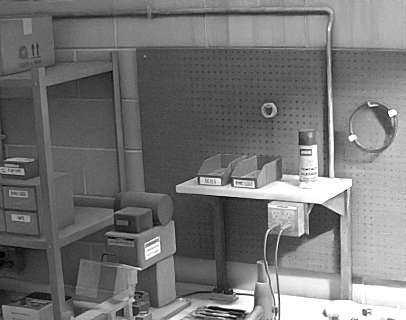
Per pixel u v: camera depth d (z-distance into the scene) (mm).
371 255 3815
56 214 3845
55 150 4374
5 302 4544
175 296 3982
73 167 4356
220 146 3972
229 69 3856
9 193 3930
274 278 4065
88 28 4119
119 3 4018
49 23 4018
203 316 3788
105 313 3696
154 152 4117
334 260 3892
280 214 3562
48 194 3793
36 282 4643
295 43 3731
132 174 4229
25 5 4228
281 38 3750
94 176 4320
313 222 3885
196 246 4157
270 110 3829
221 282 4110
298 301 3960
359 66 3618
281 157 3866
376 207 3749
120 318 3808
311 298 3985
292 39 3732
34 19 3940
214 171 3872
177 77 3968
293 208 3533
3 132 4478
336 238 3861
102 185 4315
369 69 3604
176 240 4193
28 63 3947
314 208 3866
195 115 3982
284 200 3591
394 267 3786
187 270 4242
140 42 4027
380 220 3757
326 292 3977
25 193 3893
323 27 3662
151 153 4125
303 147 3606
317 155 3643
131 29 4028
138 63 4030
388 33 3558
